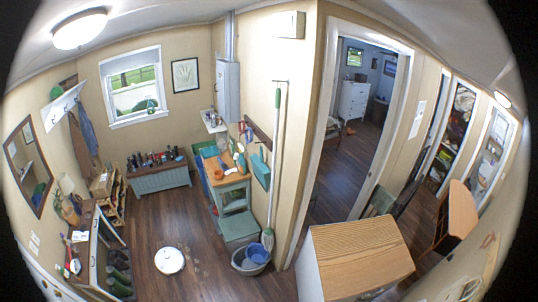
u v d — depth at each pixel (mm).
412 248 1713
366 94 4462
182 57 2155
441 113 2108
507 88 332
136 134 2333
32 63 327
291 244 1406
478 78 990
